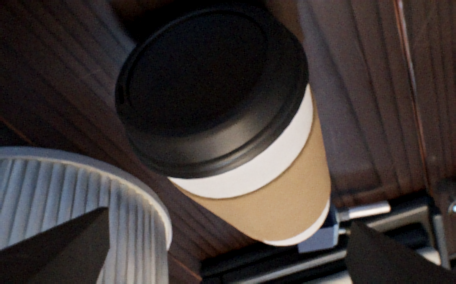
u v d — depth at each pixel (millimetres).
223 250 303
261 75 128
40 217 191
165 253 250
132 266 205
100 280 187
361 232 91
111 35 170
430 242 274
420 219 277
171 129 129
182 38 153
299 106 133
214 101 132
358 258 92
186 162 132
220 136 125
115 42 173
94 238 88
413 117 224
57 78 182
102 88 189
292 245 289
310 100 151
